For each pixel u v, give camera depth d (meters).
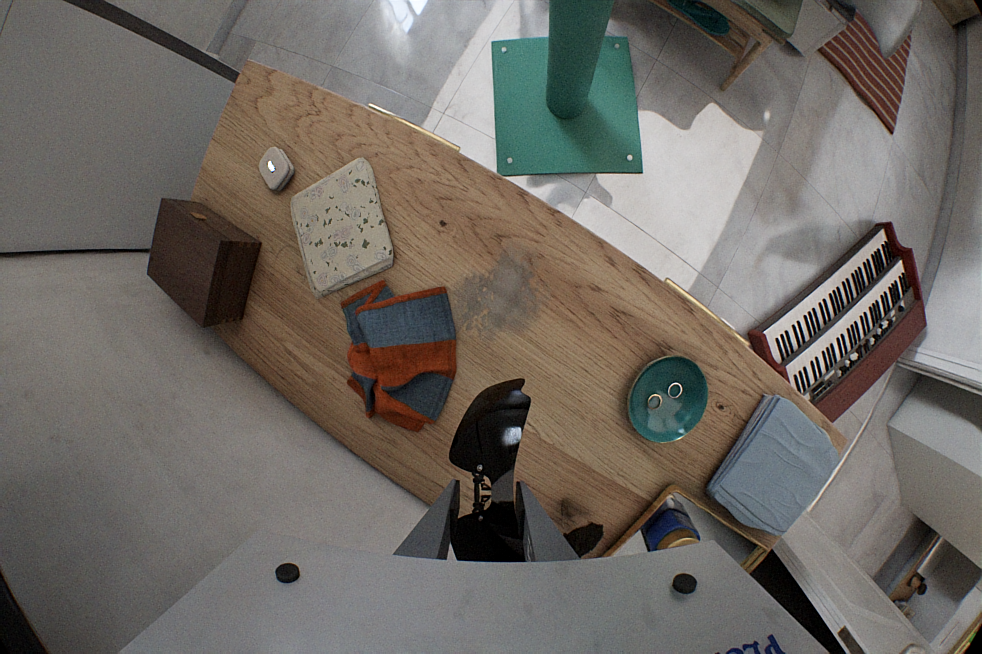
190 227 0.388
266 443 0.408
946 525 0.646
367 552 0.078
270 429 0.434
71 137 0.281
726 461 0.393
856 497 1.093
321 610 0.055
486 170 0.403
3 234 0.215
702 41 0.988
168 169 0.510
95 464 0.207
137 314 0.409
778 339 1.033
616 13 1.028
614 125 1.091
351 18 1.176
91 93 0.279
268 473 0.370
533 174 1.167
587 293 0.405
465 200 0.412
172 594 0.179
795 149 0.984
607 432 0.424
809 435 0.346
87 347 0.291
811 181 0.989
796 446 0.352
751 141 1.018
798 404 0.376
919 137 0.802
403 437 0.468
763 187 1.036
